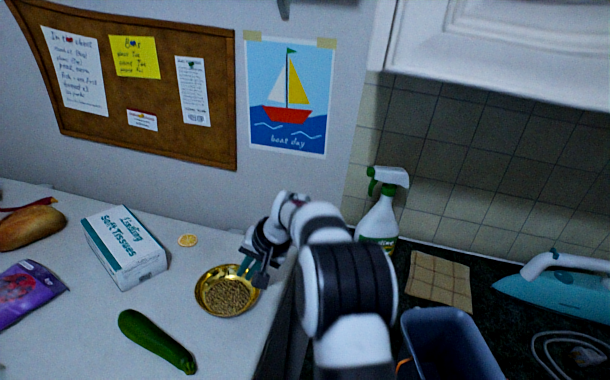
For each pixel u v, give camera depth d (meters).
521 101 0.709
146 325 0.668
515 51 0.372
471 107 0.739
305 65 0.774
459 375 0.574
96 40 0.837
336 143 0.858
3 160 1.147
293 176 0.936
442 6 0.366
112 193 1.117
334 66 0.764
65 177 1.128
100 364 0.637
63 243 0.879
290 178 0.942
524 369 0.661
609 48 0.356
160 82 0.863
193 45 0.796
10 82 0.972
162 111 0.906
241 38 0.774
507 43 0.370
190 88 0.853
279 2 0.677
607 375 0.681
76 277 0.796
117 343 0.676
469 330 0.571
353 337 0.224
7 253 0.834
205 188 1.023
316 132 0.852
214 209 1.059
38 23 0.848
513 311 0.783
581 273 0.804
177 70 0.835
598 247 0.844
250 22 0.752
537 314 0.782
